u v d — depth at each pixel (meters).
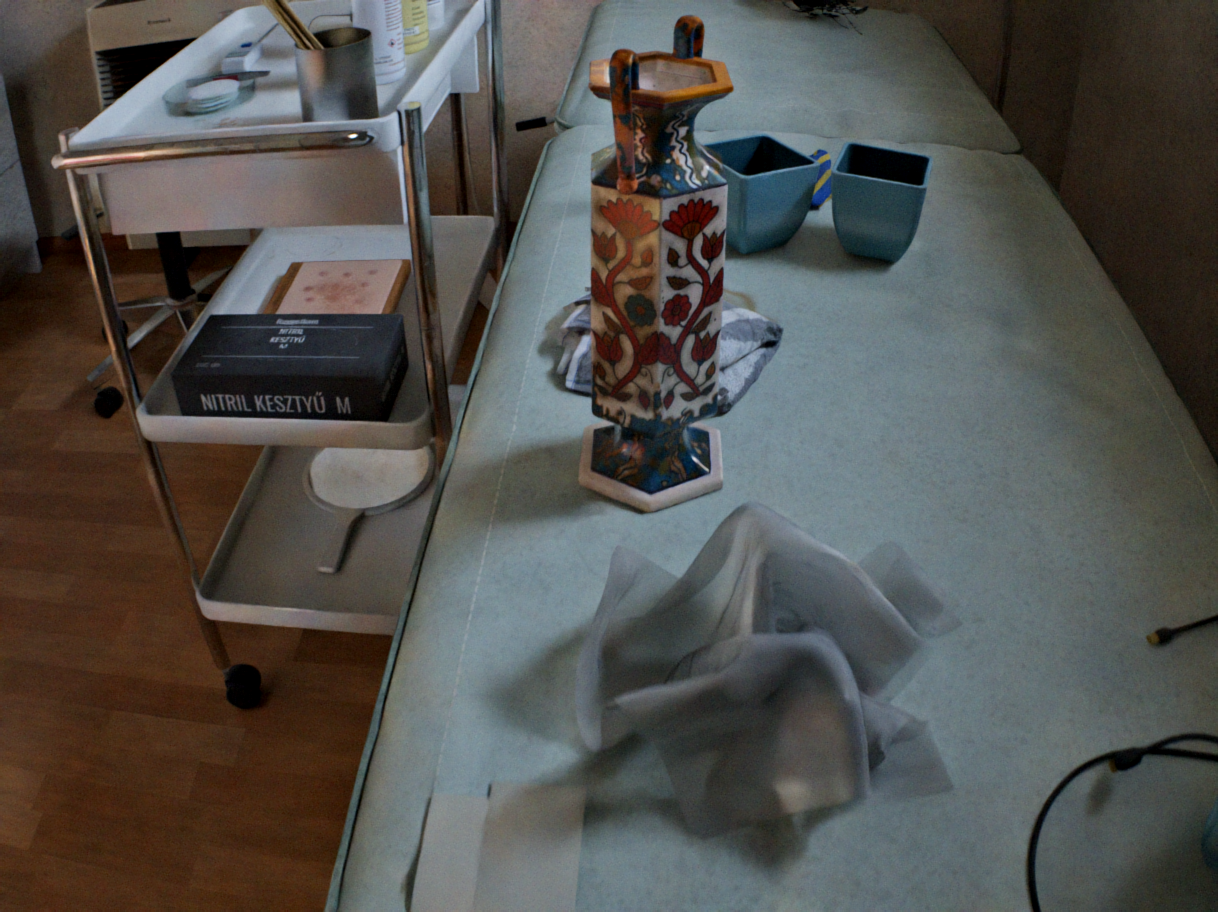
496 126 1.314
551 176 1.145
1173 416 0.797
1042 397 0.809
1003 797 0.523
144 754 1.328
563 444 0.757
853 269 0.966
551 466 0.738
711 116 1.307
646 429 0.673
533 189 1.156
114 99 2.106
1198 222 1.592
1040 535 0.684
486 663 0.600
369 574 1.334
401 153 0.909
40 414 1.949
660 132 0.573
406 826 0.516
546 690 0.587
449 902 0.477
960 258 0.991
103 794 1.269
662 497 0.700
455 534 0.694
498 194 1.374
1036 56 2.108
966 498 0.715
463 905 0.476
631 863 0.501
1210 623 0.619
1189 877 0.472
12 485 1.773
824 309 0.907
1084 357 0.859
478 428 0.793
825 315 0.899
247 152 0.824
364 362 1.078
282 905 1.165
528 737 0.560
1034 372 0.842
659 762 0.548
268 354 1.092
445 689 0.588
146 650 1.477
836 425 0.778
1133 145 1.853
